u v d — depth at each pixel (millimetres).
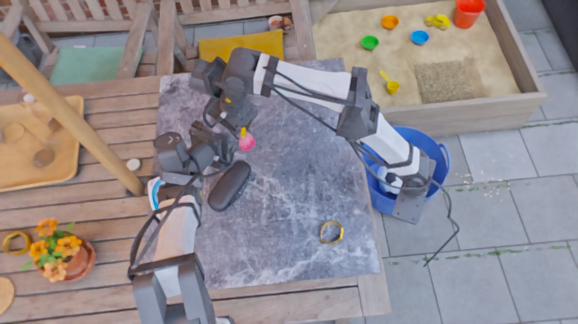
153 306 578
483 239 1774
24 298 1022
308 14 2108
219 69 827
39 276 1047
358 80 775
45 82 751
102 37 2477
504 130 2028
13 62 682
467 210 1840
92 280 1035
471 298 1661
